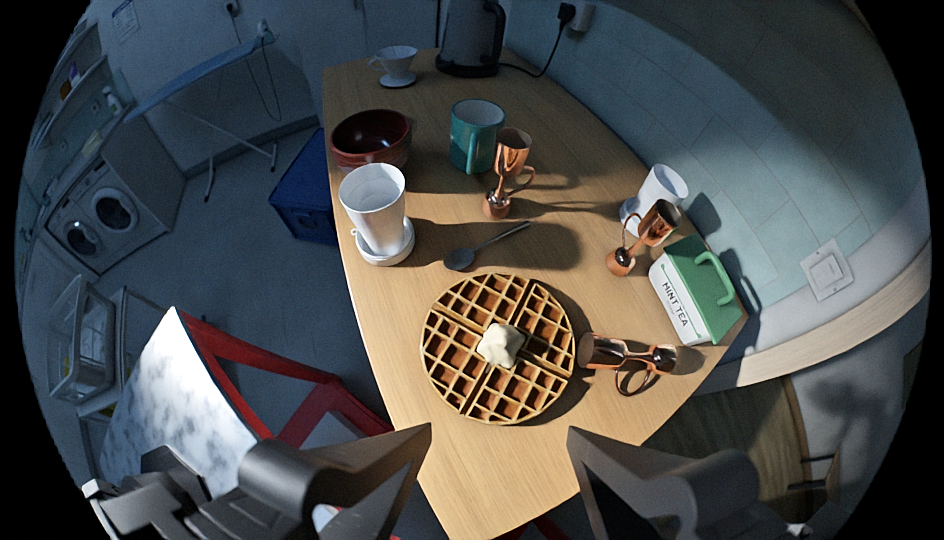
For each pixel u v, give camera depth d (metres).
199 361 0.245
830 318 0.186
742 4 0.167
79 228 0.535
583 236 0.394
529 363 0.279
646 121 0.475
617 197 0.449
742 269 0.363
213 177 1.521
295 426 0.782
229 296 1.122
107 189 0.649
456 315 0.301
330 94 0.540
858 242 0.125
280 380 0.979
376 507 0.060
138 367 0.203
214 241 1.264
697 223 0.443
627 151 0.534
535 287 0.328
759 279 0.329
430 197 0.399
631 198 0.427
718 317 0.273
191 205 1.372
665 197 0.330
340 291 1.235
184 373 0.230
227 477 0.179
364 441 0.070
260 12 0.933
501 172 0.316
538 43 0.659
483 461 0.236
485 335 0.289
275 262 1.260
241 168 1.582
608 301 0.344
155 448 0.149
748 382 0.357
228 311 1.082
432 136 0.473
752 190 0.308
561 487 0.224
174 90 0.728
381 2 0.958
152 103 0.672
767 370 0.312
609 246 0.390
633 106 0.488
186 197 1.402
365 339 0.289
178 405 0.204
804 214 0.221
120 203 0.753
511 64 0.686
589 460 0.071
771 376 0.302
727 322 0.270
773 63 0.180
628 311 0.339
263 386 0.947
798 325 0.254
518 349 0.284
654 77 0.407
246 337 1.040
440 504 0.207
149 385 0.198
